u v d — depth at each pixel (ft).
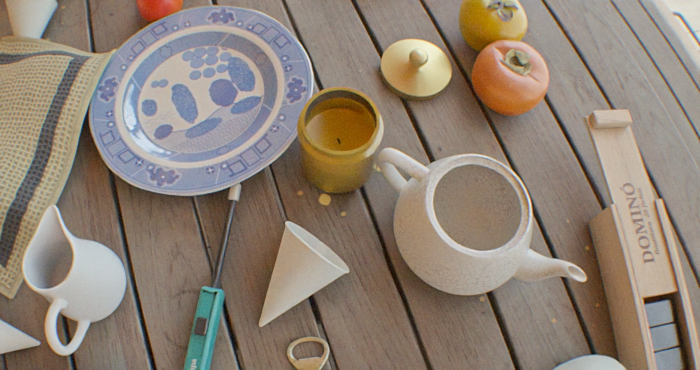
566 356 1.462
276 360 1.505
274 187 4.351
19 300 1.596
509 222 1.548
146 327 1.554
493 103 1.604
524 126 1.707
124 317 1.563
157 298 1.578
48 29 1.957
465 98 1.749
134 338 1.542
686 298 1.328
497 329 1.502
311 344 1.515
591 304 1.507
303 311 1.546
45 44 1.841
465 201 1.604
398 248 1.492
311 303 1.634
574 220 1.594
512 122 1.714
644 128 1.688
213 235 1.632
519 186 1.364
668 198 1.599
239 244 1.619
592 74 1.777
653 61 2.935
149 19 1.841
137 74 1.784
